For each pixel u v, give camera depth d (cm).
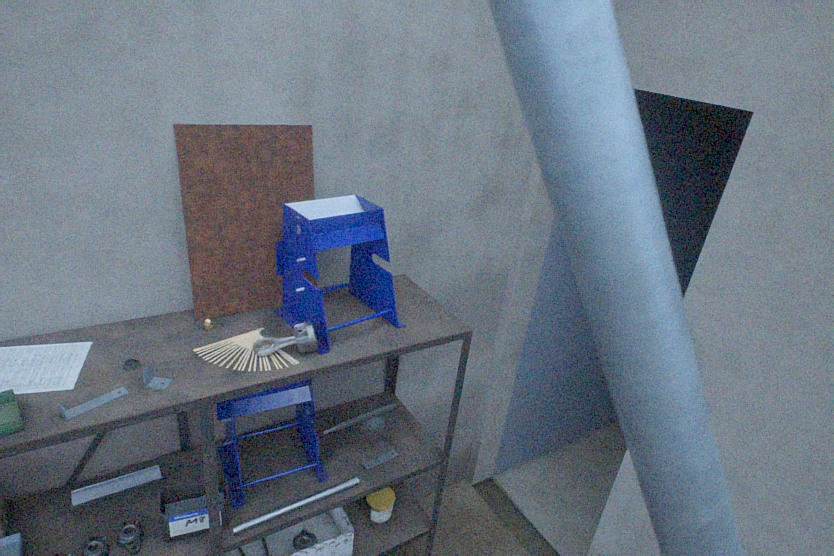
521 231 236.3
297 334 150.6
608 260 16.8
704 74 159.9
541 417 309.4
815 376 146.6
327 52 158.6
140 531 156.5
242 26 143.5
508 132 209.9
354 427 209.6
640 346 17.8
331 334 164.0
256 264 167.6
